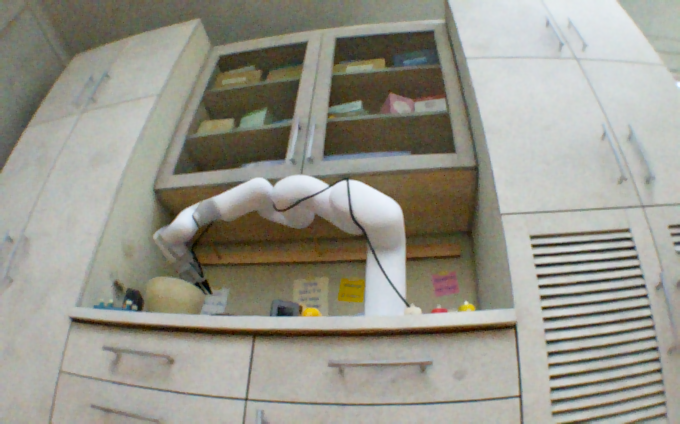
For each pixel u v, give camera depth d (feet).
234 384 2.955
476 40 4.732
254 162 5.995
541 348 2.723
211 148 5.797
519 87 4.174
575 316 2.836
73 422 2.892
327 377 2.891
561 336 2.746
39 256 3.996
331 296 5.236
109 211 4.206
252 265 5.663
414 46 6.390
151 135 5.038
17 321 3.559
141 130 4.828
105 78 5.800
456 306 4.891
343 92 6.091
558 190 3.408
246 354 3.076
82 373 3.149
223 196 4.323
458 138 4.691
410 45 6.381
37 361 3.267
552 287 2.993
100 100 5.453
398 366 2.854
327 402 2.789
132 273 4.541
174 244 4.384
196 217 4.556
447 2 5.467
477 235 4.844
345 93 6.104
